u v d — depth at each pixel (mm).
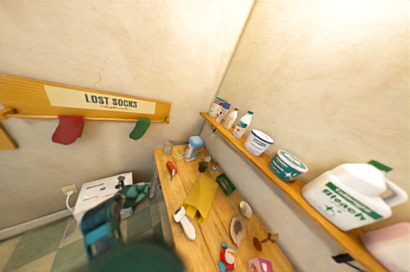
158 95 768
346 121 438
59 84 477
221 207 700
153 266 64
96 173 864
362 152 408
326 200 383
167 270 65
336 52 458
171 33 601
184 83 825
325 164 485
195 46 711
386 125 370
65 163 694
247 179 807
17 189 634
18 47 384
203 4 604
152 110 792
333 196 370
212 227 584
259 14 727
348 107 434
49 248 780
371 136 393
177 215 534
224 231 589
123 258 64
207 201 651
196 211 618
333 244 467
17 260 703
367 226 400
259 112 731
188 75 804
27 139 534
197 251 482
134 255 67
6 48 374
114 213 295
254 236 624
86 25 435
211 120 882
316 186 413
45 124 538
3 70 394
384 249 307
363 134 406
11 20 351
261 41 717
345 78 439
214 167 954
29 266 701
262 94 714
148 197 1296
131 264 61
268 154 684
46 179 688
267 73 687
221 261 473
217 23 703
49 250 774
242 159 842
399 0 351
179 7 556
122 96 635
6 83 404
